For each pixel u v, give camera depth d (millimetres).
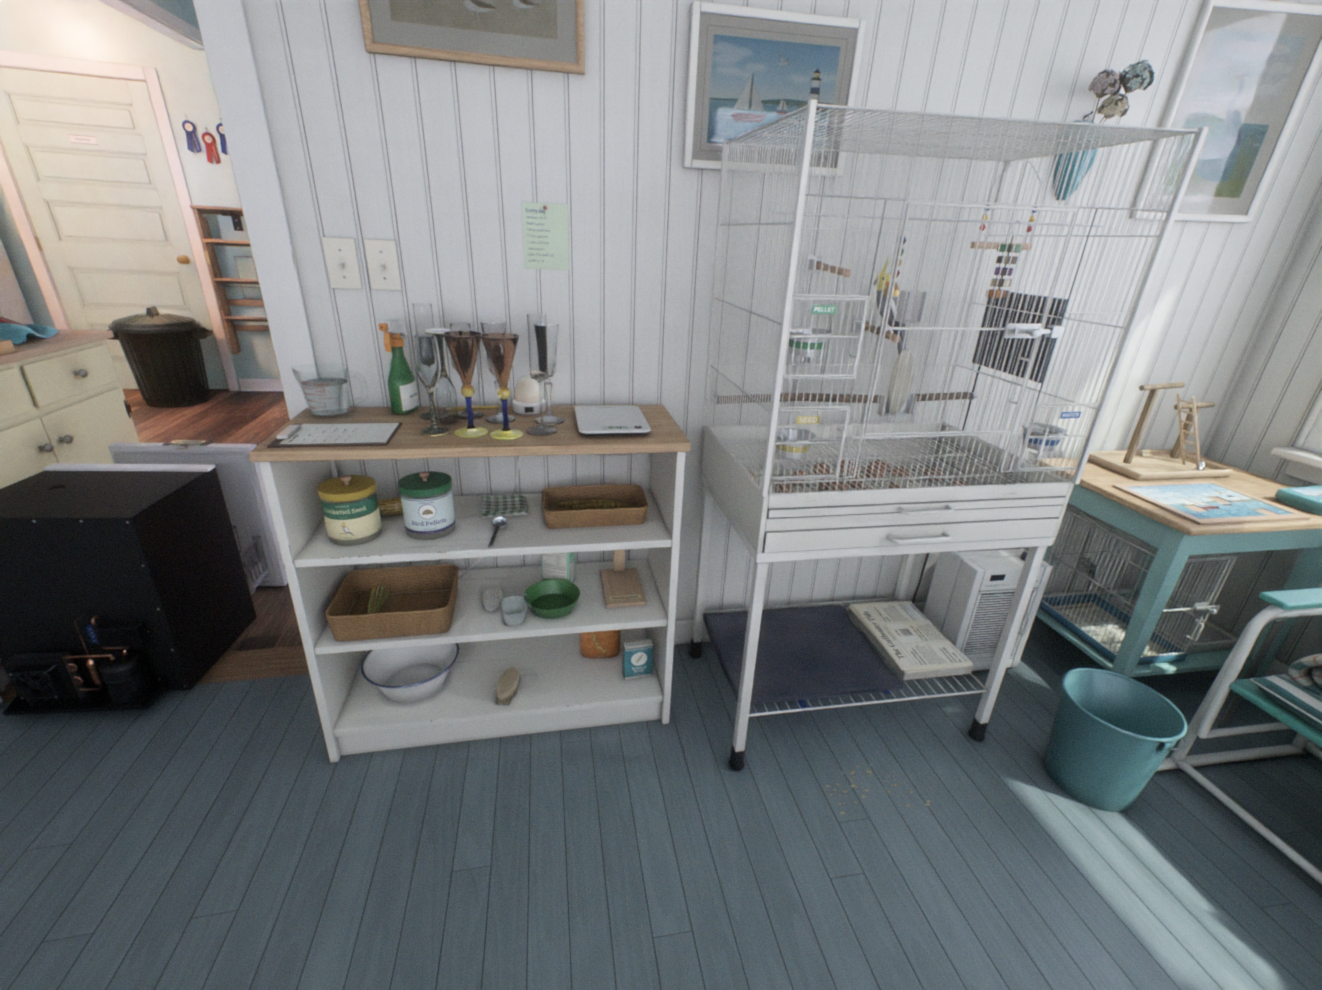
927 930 1255
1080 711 1497
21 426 1941
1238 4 1577
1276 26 1625
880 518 1353
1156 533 1684
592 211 1502
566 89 1392
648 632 1923
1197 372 2034
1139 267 1840
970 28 1497
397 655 1756
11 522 1544
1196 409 1926
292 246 1412
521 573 1781
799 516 1307
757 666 1714
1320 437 1858
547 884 1307
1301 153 1789
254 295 4590
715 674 1943
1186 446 2154
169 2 3594
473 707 1634
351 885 1292
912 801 1537
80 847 1357
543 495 1587
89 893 1268
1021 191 1681
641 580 1771
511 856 1361
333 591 1579
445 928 1221
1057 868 1394
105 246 4316
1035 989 1170
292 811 1446
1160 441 2124
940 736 1742
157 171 4201
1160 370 2004
